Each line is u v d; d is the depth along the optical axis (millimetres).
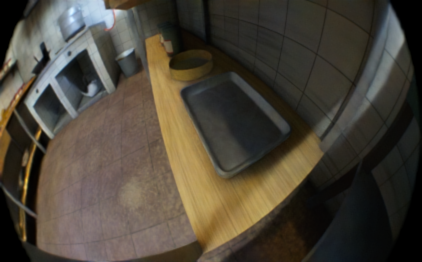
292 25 320
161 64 806
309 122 418
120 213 475
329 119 323
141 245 396
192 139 427
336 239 109
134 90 1071
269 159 359
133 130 778
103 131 808
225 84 561
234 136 399
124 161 646
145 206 502
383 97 102
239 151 368
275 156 362
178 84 626
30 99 409
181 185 340
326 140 318
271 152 372
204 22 804
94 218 439
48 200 416
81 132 840
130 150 688
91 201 495
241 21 545
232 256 368
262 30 459
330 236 118
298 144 374
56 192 482
